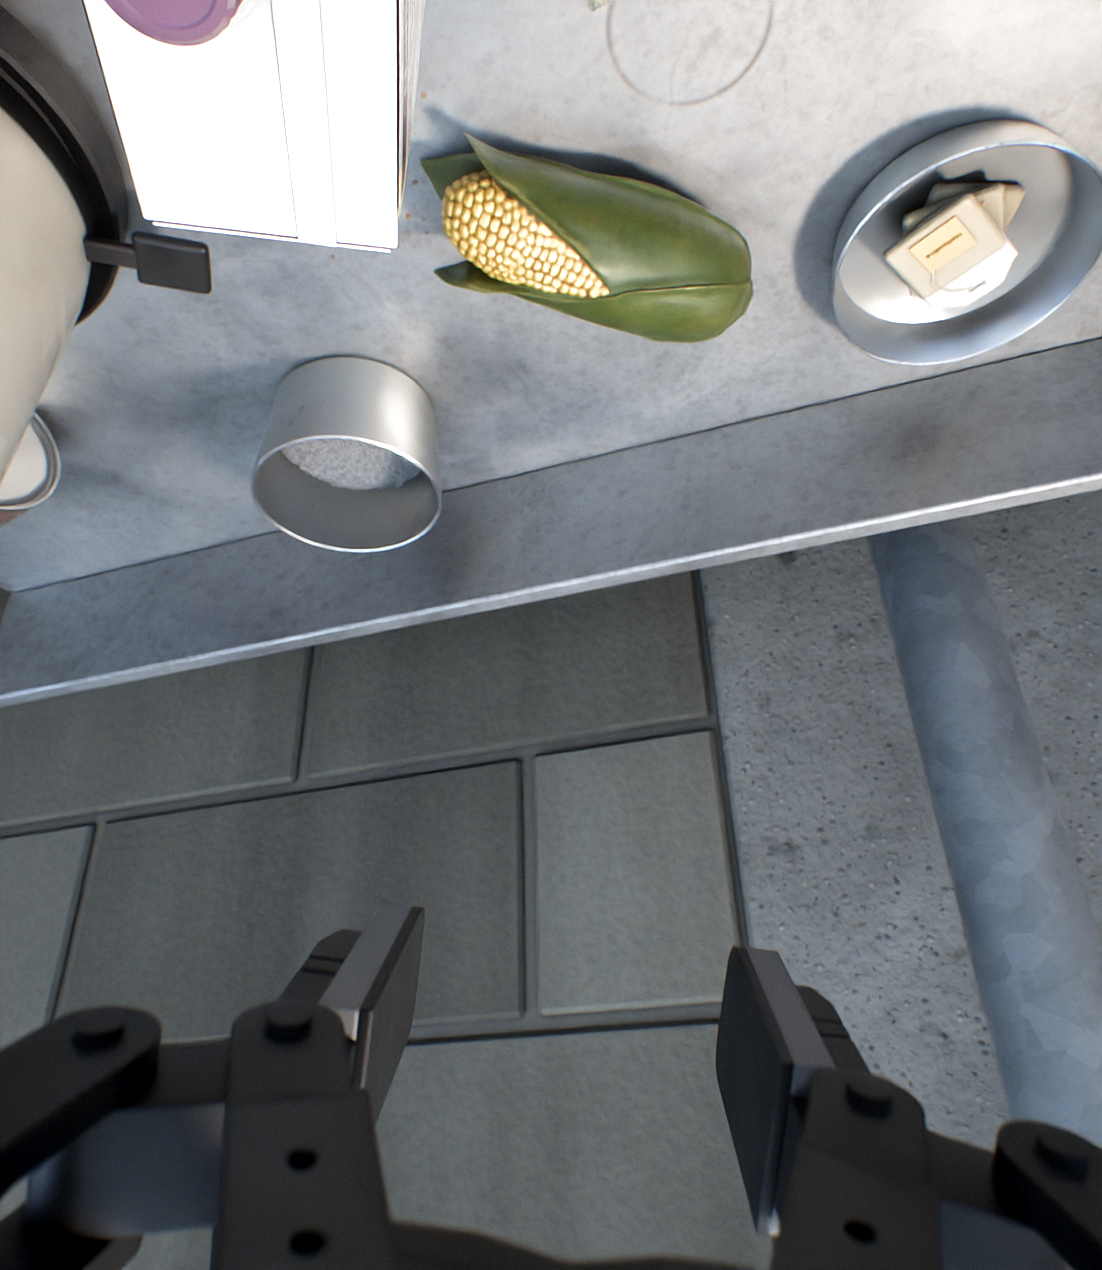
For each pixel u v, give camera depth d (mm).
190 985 701
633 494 537
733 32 350
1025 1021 418
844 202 415
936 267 418
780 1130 109
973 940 453
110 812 813
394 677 780
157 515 597
